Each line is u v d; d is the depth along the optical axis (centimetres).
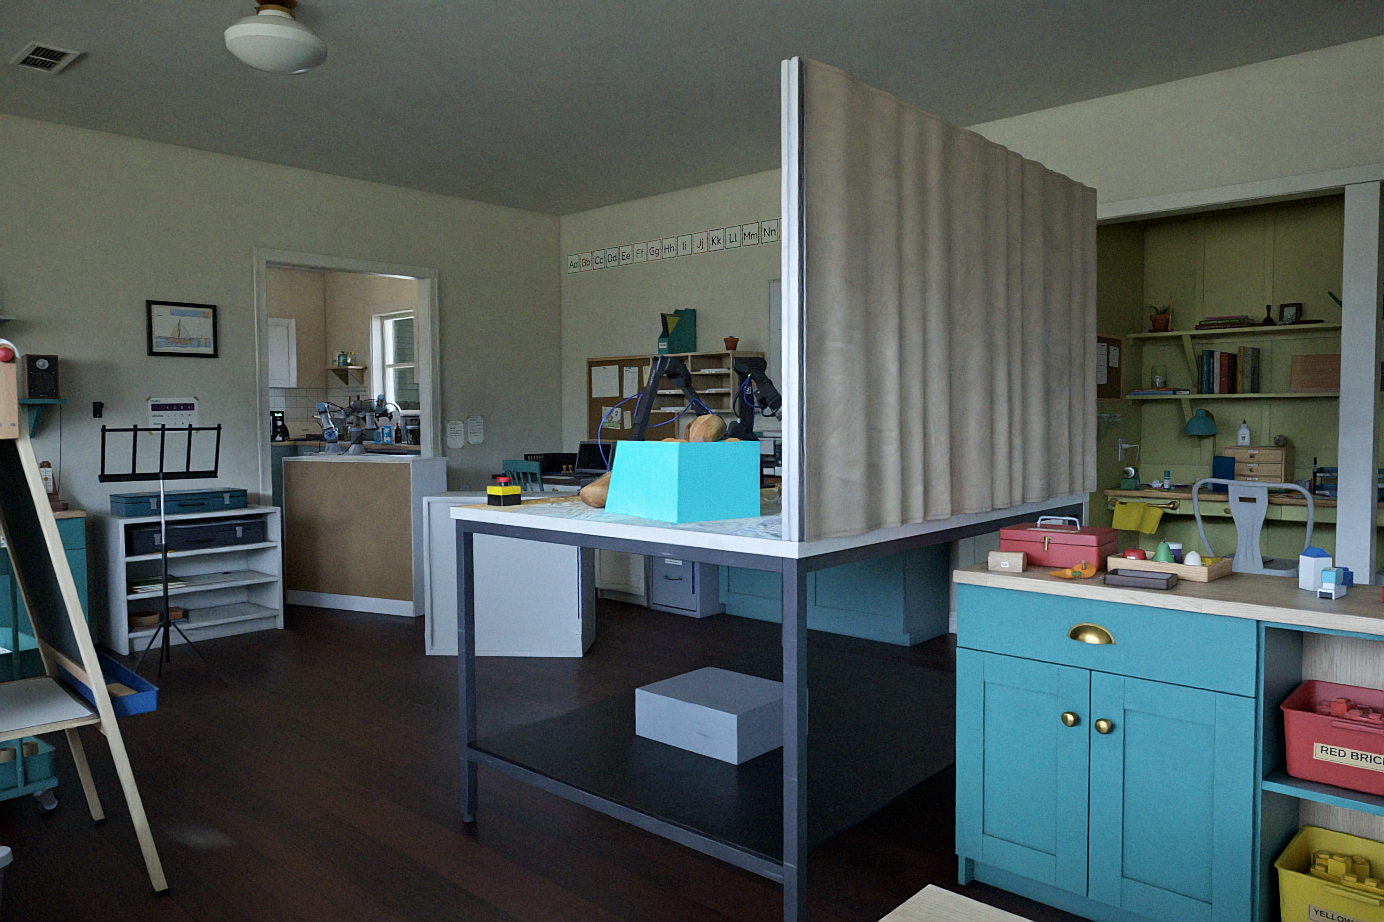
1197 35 374.3
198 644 491.1
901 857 252.0
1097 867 212.6
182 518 487.2
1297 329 462.7
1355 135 382.3
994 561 229.5
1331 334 468.3
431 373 634.5
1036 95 444.5
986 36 374.1
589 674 430.3
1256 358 483.9
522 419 691.5
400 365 915.2
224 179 537.0
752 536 202.6
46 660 265.7
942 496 233.5
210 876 243.8
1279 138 399.9
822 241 195.0
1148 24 363.4
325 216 580.2
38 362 458.0
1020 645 222.6
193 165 525.0
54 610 240.5
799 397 192.4
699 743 263.8
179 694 403.2
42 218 474.7
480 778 308.3
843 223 198.2
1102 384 484.9
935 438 231.3
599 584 602.8
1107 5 346.1
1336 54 385.5
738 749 255.4
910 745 269.7
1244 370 478.5
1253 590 202.4
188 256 524.4
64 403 464.6
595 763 257.2
